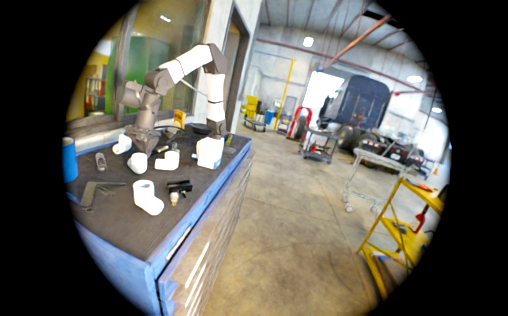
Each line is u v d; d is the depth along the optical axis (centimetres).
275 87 1488.8
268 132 728.1
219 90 70.5
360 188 359.0
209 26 119.7
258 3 217.5
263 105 1551.1
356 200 297.0
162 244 29.1
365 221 235.8
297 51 1378.1
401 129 1428.5
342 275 140.3
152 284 25.9
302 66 1408.5
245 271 127.4
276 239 168.1
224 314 93.9
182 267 31.3
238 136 117.6
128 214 32.5
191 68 55.8
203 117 160.5
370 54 1294.2
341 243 181.6
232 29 250.2
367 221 236.8
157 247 28.0
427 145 1962.9
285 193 261.9
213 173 58.8
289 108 1540.3
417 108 1350.8
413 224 137.8
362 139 599.3
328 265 149.1
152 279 25.7
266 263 138.8
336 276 138.4
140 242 27.6
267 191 254.4
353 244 183.5
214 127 76.7
